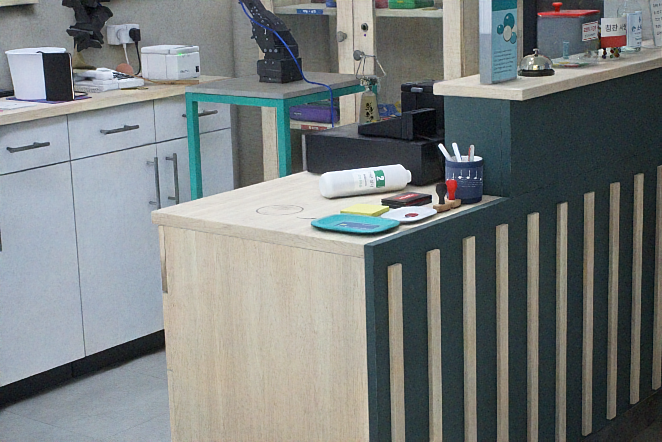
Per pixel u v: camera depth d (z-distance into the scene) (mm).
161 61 4397
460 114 2956
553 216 3079
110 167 4091
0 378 3852
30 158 3846
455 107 2961
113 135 4085
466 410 2862
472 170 2847
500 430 2979
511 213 2928
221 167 4480
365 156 3138
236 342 2818
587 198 3179
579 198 3168
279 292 2712
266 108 4491
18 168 3816
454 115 2967
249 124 5054
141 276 4247
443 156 3109
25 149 3774
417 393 2717
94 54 4496
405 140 3095
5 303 3835
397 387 2636
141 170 4194
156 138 4229
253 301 2763
